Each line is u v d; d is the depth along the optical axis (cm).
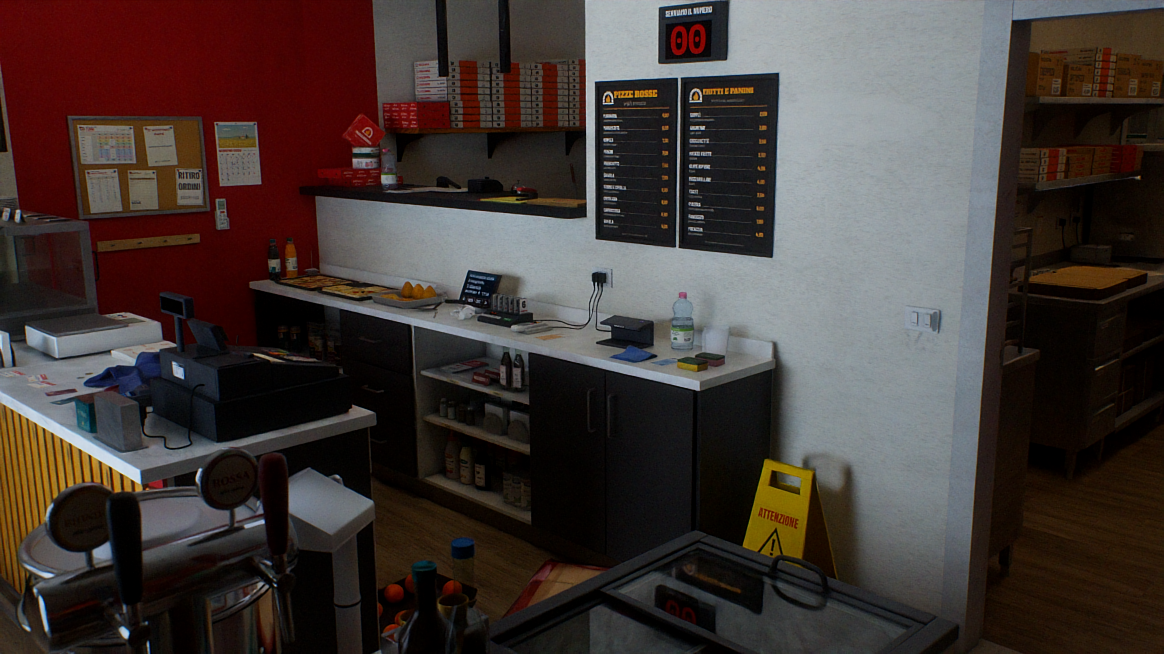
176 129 525.5
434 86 611.1
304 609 293.6
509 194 510.9
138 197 516.4
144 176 517.1
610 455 378.0
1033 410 509.4
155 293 530.4
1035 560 411.8
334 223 578.0
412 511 466.2
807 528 360.9
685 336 382.8
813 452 369.6
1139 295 515.5
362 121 578.5
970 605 337.0
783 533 350.7
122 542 105.8
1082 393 491.6
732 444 361.9
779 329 372.0
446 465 474.9
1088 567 405.5
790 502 350.4
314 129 582.1
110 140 503.2
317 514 162.7
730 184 376.9
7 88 469.9
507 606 374.4
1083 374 489.9
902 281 334.6
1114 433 525.5
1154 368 594.5
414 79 625.8
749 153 368.9
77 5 485.9
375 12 600.1
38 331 378.7
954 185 317.4
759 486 359.7
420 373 466.1
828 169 347.7
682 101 385.8
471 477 465.4
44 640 110.7
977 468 325.7
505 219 471.9
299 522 160.1
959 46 309.9
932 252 325.7
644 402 361.4
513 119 642.4
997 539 381.2
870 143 335.3
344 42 588.2
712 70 375.9
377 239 549.6
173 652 120.5
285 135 569.9
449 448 471.9
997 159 305.6
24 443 330.7
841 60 338.3
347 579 166.6
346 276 571.5
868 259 342.1
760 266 373.7
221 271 554.2
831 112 343.7
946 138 317.0
